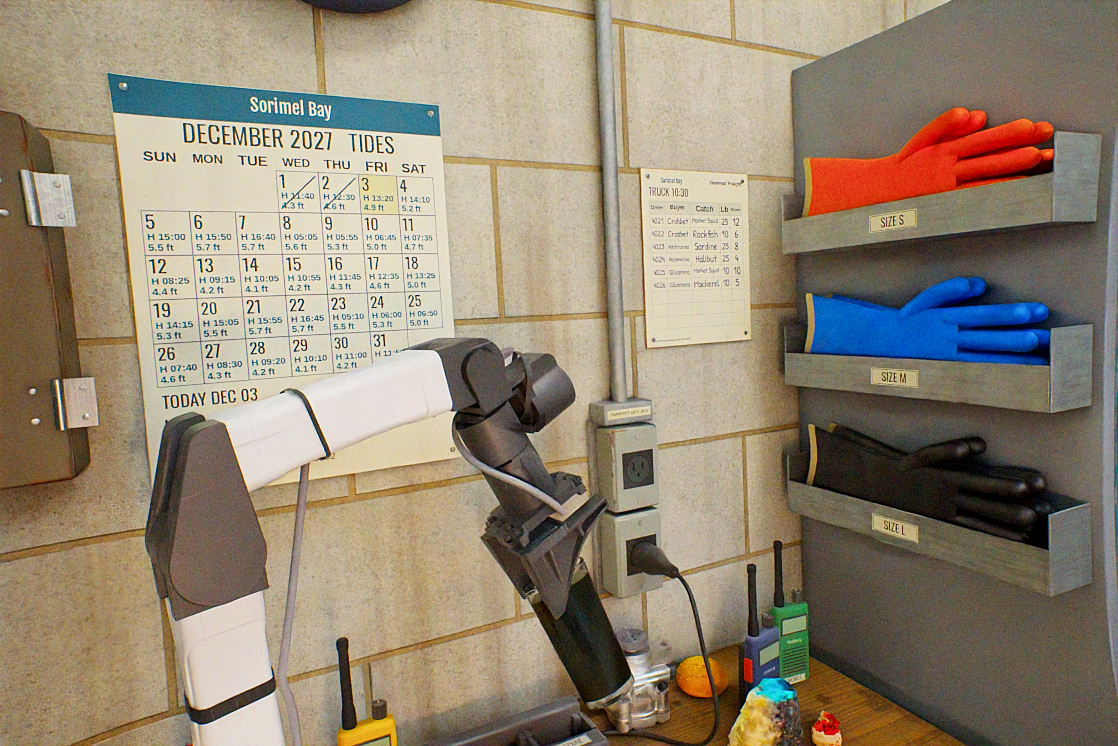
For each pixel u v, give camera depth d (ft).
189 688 1.598
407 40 2.679
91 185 2.232
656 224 3.249
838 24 3.757
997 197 2.439
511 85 2.889
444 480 2.843
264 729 1.670
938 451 2.774
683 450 3.413
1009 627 2.799
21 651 2.231
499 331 2.921
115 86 2.238
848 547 3.520
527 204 2.951
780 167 3.610
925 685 3.171
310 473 2.583
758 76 3.509
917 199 2.723
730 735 2.662
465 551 2.903
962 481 2.690
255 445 1.614
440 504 2.840
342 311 2.606
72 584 2.268
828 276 3.496
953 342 2.681
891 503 2.984
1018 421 2.699
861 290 3.323
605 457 3.054
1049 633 2.668
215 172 2.382
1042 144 2.543
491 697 2.995
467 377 1.968
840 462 3.234
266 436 1.641
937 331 2.735
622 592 3.044
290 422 1.687
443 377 1.936
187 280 2.361
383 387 1.848
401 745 2.816
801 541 3.827
